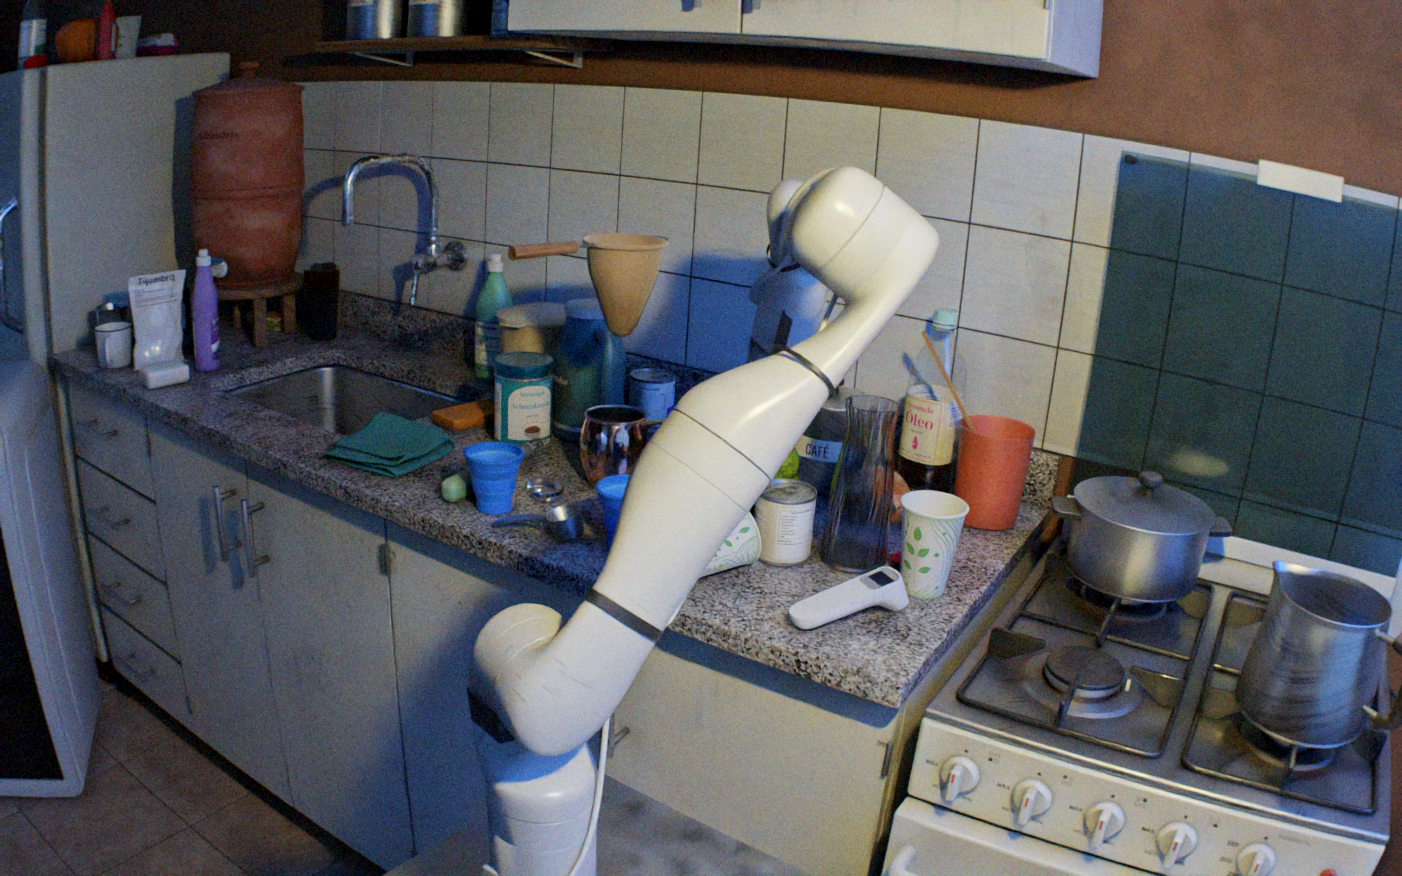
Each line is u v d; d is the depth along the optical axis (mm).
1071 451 1487
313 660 1668
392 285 2149
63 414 2057
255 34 2243
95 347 2019
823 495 1516
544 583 1322
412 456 1486
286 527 1612
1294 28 1171
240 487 1664
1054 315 1454
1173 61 1278
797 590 1231
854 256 796
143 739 2136
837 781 1157
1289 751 912
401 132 2039
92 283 2055
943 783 1053
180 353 1956
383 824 1691
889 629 1152
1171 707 1043
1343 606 978
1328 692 876
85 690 2021
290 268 2103
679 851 1023
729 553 1230
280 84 1953
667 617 793
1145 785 935
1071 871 966
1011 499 1411
